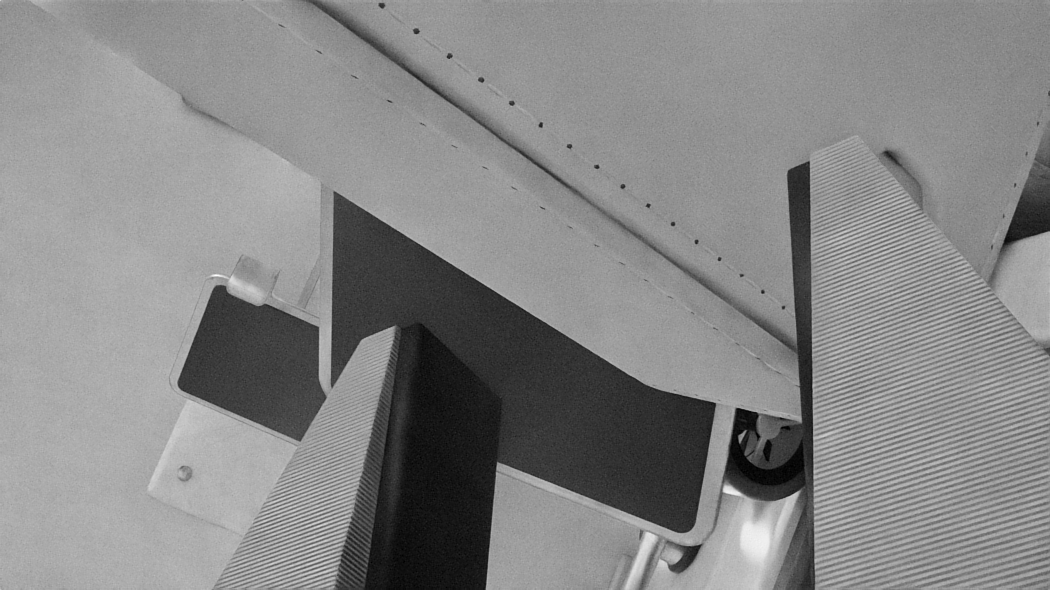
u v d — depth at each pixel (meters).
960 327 0.092
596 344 0.195
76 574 0.826
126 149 0.854
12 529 0.824
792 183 0.110
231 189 0.861
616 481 0.365
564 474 0.371
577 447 0.365
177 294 0.850
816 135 0.162
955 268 0.095
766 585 0.570
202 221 0.856
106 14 0.139
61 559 0.826
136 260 0.849
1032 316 0.458
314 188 0.867
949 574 0.081
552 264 0.162
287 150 0.162
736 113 0.153
